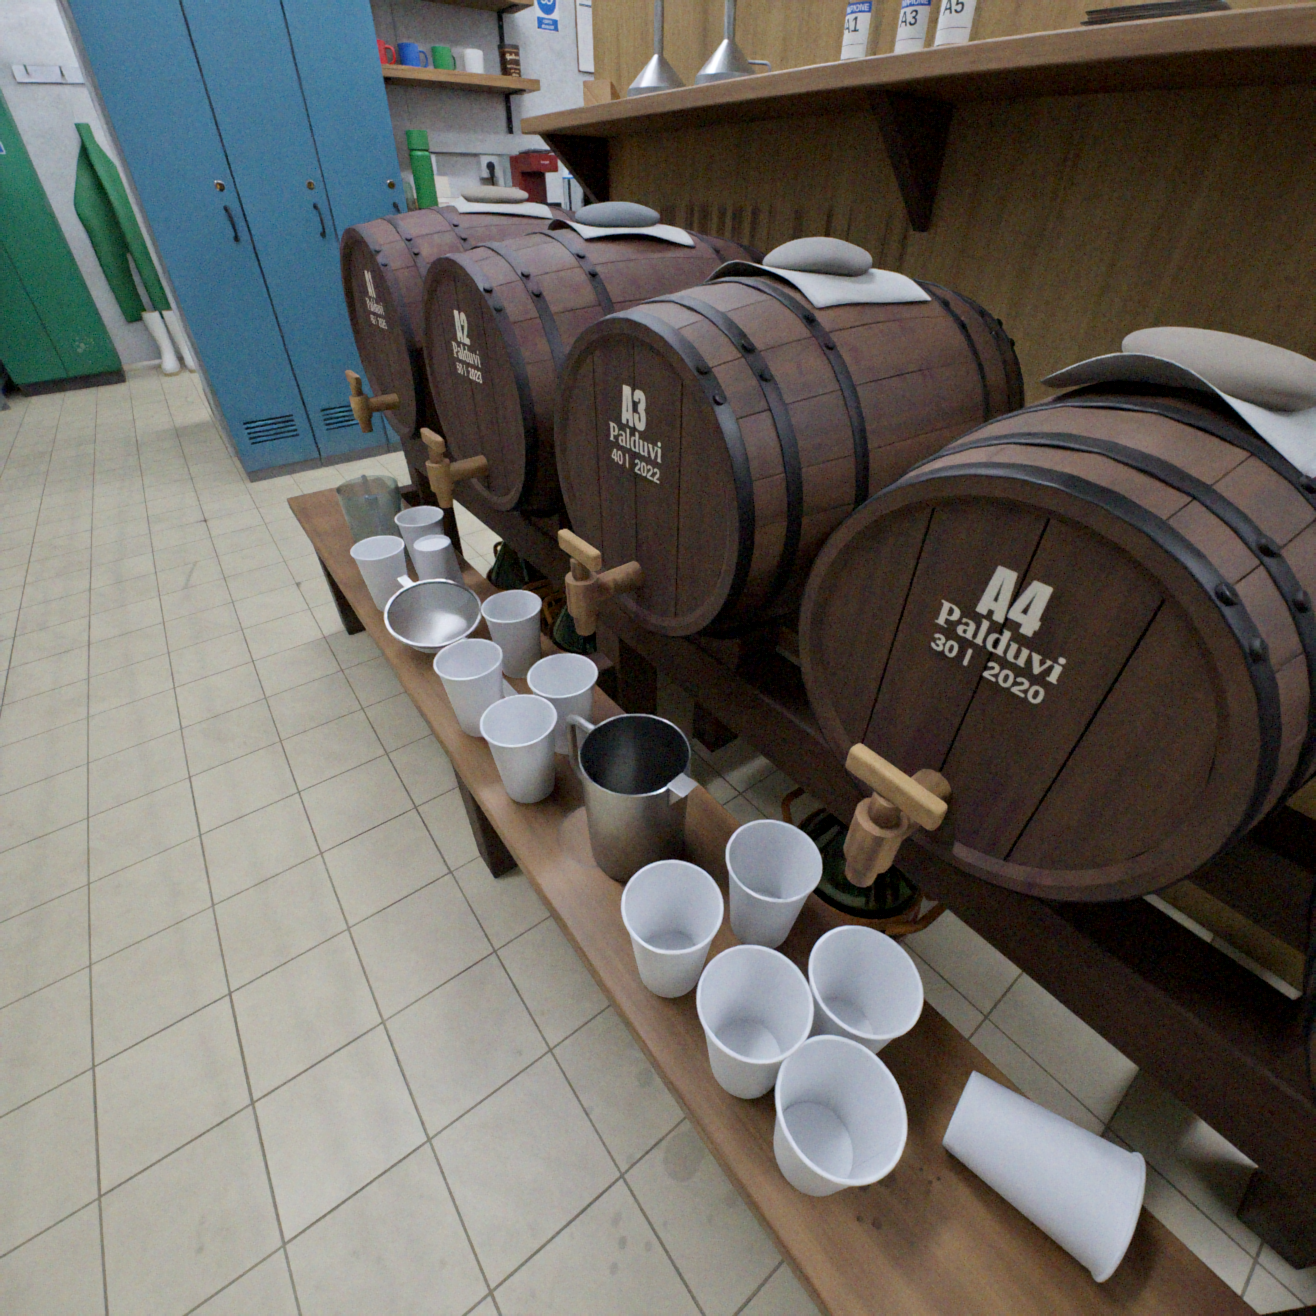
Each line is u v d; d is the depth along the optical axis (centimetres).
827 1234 41.5
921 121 82.1
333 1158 73.8
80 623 167.1
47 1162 71.9
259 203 206.0
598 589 67.1
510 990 90.9
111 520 221.2
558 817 70.4
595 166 143.4
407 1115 77.8
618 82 132.5
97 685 145.7
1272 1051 39.7
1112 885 37.1
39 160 346.2
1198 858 32.4
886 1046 51.4
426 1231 68.5
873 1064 41.2
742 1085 45.6
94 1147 73.4
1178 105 66.6
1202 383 36.3
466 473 95.0
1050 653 35.8
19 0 310.6
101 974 90.8
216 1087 79.5
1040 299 85.5
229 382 226.5
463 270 77.0
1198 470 32.1
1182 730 31.5
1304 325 65.4
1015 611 36.5
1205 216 68.5
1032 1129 41.0
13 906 99.2
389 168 223.3
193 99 183.3
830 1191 40.5
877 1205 42.8
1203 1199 70.5
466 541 208.4
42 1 315.8
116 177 367.5
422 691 87.9
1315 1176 38.4
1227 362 36.4
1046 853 41.0
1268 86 60.4
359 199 222.6
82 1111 76.5
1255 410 35.7
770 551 56.2
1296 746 30.0
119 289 394.6
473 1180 72.5
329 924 98.6
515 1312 63.3
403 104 248.3
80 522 219.9
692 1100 48.1
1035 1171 39.4
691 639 78.2
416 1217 69.5
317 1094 79.3
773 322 54.3
